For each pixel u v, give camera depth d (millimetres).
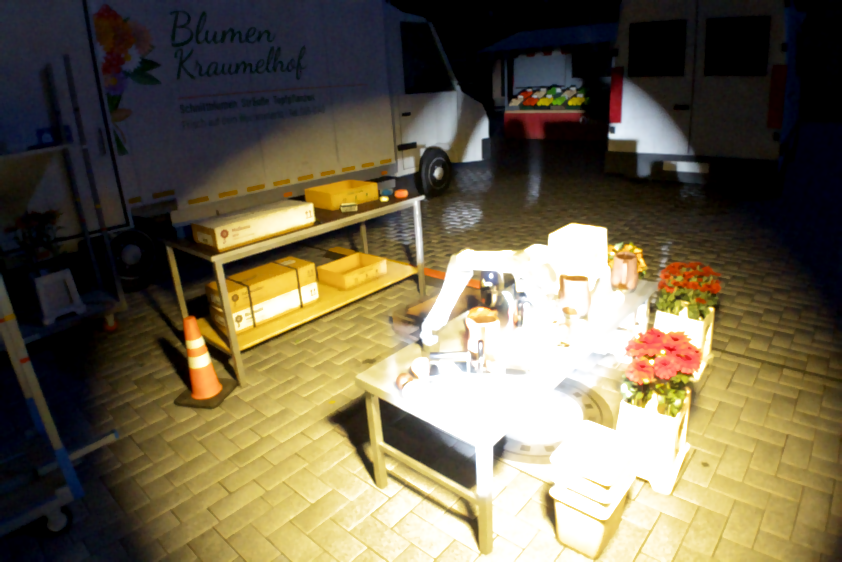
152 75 4100
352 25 5548
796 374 2604
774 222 5267
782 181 6125
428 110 6830
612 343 2927
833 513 1725
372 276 3690
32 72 3307
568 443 1706
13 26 3154
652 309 3478
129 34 3892
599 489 1552
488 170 9273
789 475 1937
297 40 5076
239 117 4772
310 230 2961
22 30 3198
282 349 3237
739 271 4028
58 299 3320
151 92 4123
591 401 2537
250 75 4771
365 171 6076
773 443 2133
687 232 5089
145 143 4170
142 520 1924
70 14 3375
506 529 1830
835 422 2203
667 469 1904
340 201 3375
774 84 5148
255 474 2171
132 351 3305
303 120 5311
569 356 1944
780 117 5209
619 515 1748
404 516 1922
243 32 4630
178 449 2340
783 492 1858
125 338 3496
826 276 3820
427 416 1675
